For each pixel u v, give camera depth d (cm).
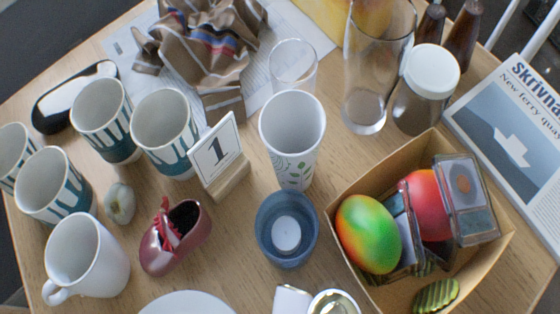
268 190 45.9
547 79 141.1
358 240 33.5
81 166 50.1
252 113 51.7
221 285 40.9
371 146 47.6
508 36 153.7
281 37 58.3
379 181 41.7
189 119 39.6
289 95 39.4
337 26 53.0
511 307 36.8
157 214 41.6
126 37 61.8
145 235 42.1
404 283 39.2
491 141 45.2
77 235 38.0
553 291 103.0
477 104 48.0
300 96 39.3
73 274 37.7
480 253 38.1
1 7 58.0
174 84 55.5
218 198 44.4
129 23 63.5
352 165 46.5
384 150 47.2
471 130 46.2
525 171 42.8
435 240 36.7
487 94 48.7
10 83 70.3
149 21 63.1
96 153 50.9
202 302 38.5
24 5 63.3
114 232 44.9
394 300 38.5
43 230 45.8
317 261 41.2
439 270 39.5
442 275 39.2
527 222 40.6
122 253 39.1
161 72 57.0
